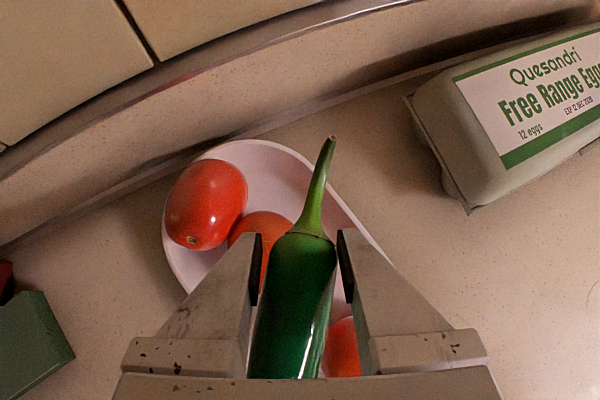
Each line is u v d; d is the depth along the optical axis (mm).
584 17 253
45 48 126
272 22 176
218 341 81
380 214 256
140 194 273
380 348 74
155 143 234
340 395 57
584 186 244
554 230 242
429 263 248
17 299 239
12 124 159
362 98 271
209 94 204
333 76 240
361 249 117
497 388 52
